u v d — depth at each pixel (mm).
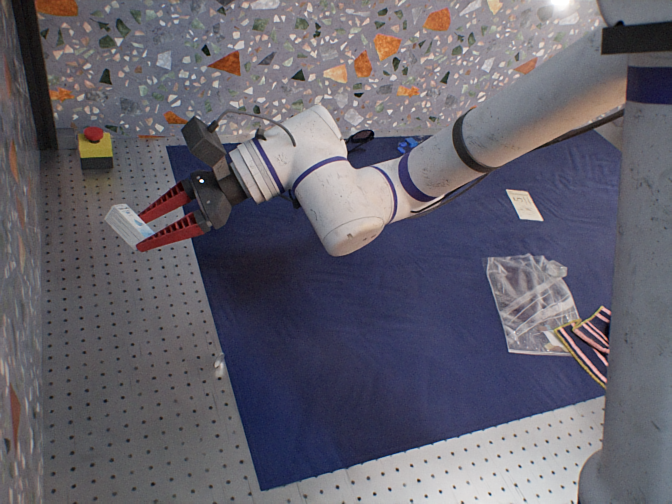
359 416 925
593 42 585
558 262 1328
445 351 1062
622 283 474
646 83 408
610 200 1582
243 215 1249
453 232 1341
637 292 457
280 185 880
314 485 827
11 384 623
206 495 789
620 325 486
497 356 1076
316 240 1230
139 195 1238
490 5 1488
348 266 1187
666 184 413
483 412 975
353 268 1186
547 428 975
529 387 1034
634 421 492
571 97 616
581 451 953
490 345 1093
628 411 496
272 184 872
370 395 959
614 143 1862
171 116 1388
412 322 1102
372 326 1075
